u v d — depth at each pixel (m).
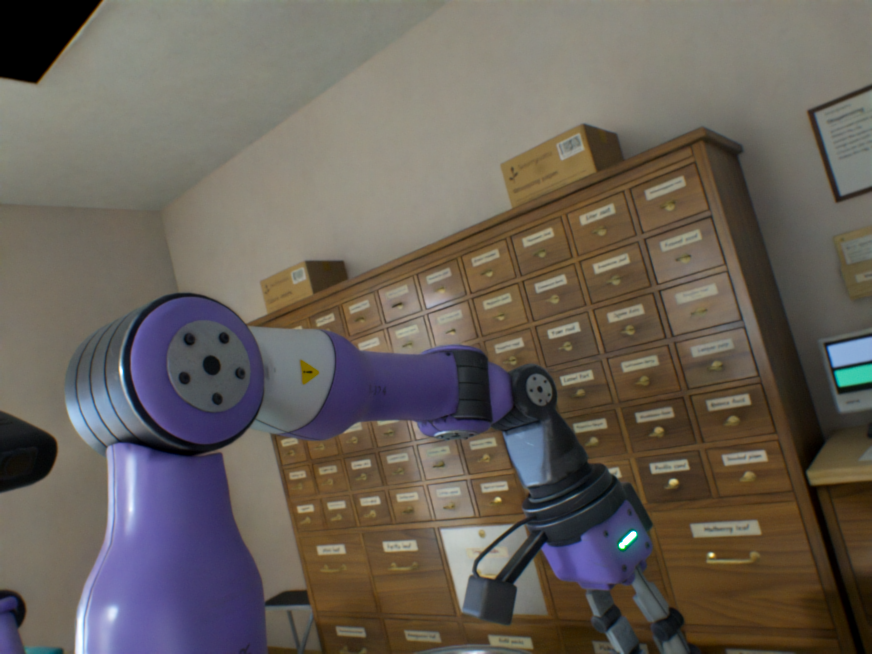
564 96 2.274
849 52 1.759
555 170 1.999
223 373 0.262
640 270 1.808
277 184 3.252
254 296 3.452
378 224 2.865
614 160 2.037
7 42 2.077
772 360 1.658
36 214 3.392
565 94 2.271
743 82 1.925
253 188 3.370
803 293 1.883
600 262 1.877
